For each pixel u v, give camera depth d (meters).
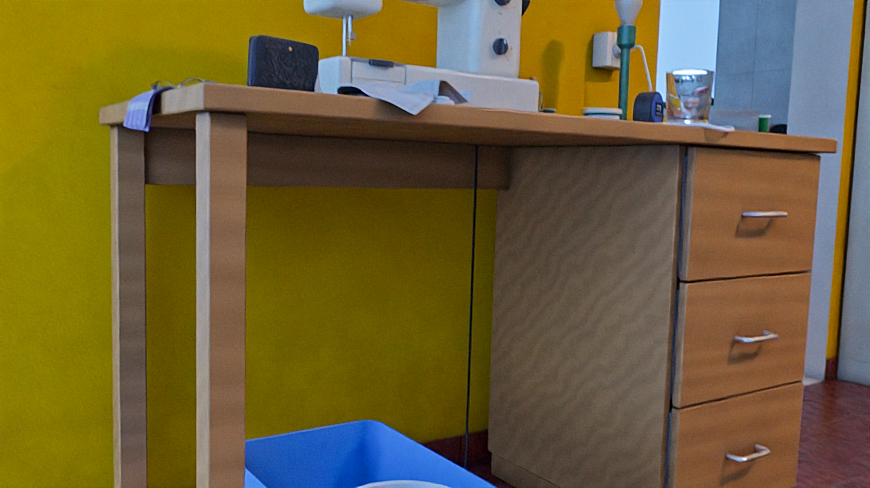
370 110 0.916
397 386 1.662
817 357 2.667
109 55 1.277
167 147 1.249
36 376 1.261
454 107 0.983
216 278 0.848
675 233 1.305
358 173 1.450
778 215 1.381
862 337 2.597
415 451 1.212
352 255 1.570
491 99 1.271
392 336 1.643
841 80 2.570
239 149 0.849
